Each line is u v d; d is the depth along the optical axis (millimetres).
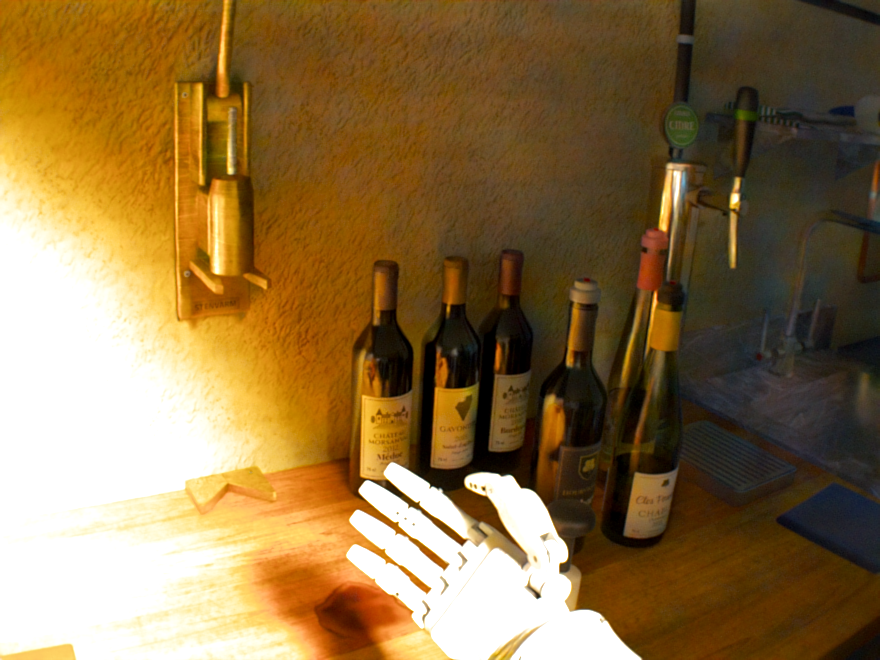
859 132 1251
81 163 834
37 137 800
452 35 1015
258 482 1011
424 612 509
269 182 953
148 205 887
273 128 935
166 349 948
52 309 863
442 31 1006
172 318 941
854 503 1008
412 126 1026
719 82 1283
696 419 1292
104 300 892
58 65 788
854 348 1676
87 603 765
